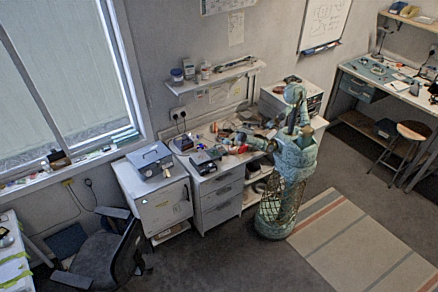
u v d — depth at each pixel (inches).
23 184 79.73
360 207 115.83
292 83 69.71
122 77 78.09
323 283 95.93
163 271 99.97
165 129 93.29
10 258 70.56
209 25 78.01
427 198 118.10
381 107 135.06
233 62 86.33
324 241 105.99
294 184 83.66
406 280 95.71
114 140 87.22
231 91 98.03
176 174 85.31
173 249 105.42
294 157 75.71
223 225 111.66
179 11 71.35
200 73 84.49
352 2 99.77
